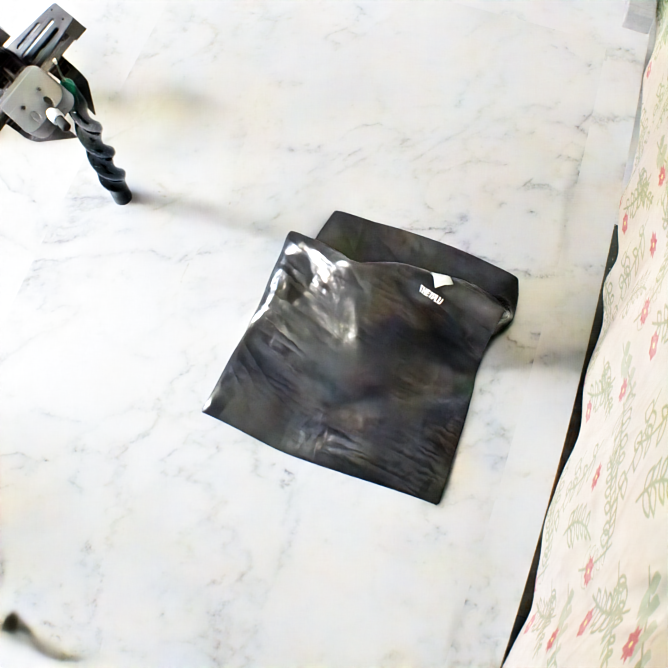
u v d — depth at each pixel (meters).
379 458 0.846
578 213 0.978
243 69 1.074
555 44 1.079
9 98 0.705
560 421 0.876
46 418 0.889
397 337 0.878
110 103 1.062
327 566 0.818
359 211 0.984
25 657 0.780
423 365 0.880
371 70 1.067
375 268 0.873
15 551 0.828
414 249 0.959
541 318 0.923
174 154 1.024
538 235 0.965
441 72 1.063
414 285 0.869
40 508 0.847
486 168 1.003
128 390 0.901
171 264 0.963
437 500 0.836
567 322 0.922
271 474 0.860
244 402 0.876
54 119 0.693
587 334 0.915
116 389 0.902
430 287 0.864
